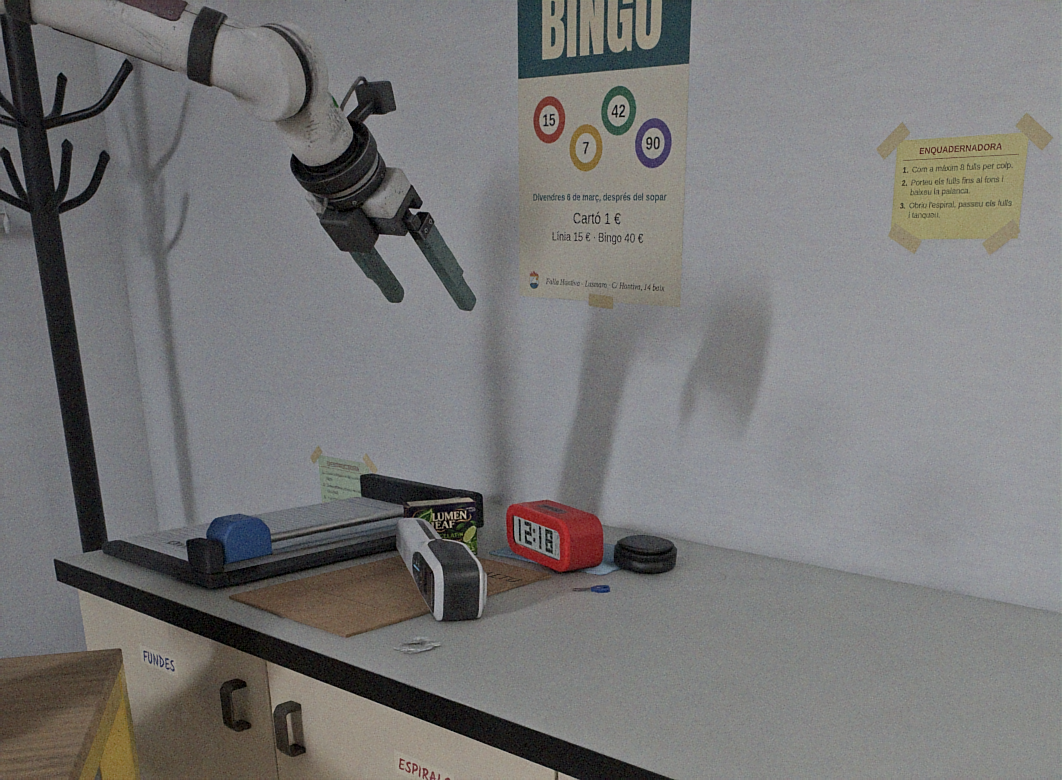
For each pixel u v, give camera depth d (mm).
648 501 1523
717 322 1382
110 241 2205
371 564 1320
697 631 1103
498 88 1512
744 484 1416
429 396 1753
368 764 1055
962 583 1261
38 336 2133
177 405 2238
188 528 1419
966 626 1134
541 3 1432
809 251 1280
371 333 1805
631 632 1097
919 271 1204
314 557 1318
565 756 843
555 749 848
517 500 1685
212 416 2166
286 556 1314
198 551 1203
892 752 828
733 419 1402
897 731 867
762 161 1290
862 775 789
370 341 1811
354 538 1388
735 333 1370
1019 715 903
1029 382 1158
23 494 2169
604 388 1523
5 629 2192
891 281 1226
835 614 1167
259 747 1179
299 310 1910
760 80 1267
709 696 933
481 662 1005
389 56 1627
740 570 1336
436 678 964
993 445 1199
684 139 1347
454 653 1028
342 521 1350
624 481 1541
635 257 1436
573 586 1256
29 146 1829
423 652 1029
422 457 1800
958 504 1240
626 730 860
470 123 1560
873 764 807
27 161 1836
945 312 1197
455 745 962
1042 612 1187
